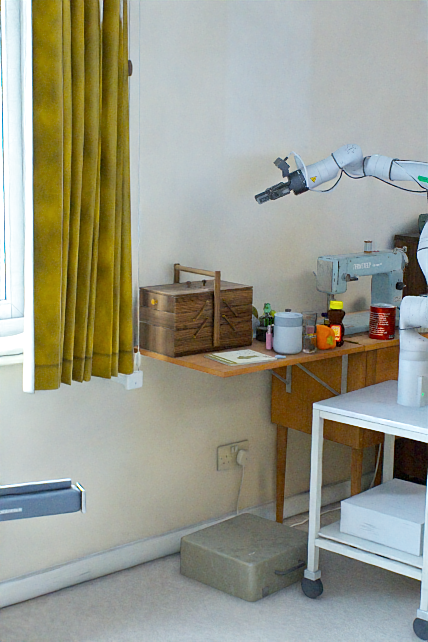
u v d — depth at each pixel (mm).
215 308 3435
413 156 4355
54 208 3067
